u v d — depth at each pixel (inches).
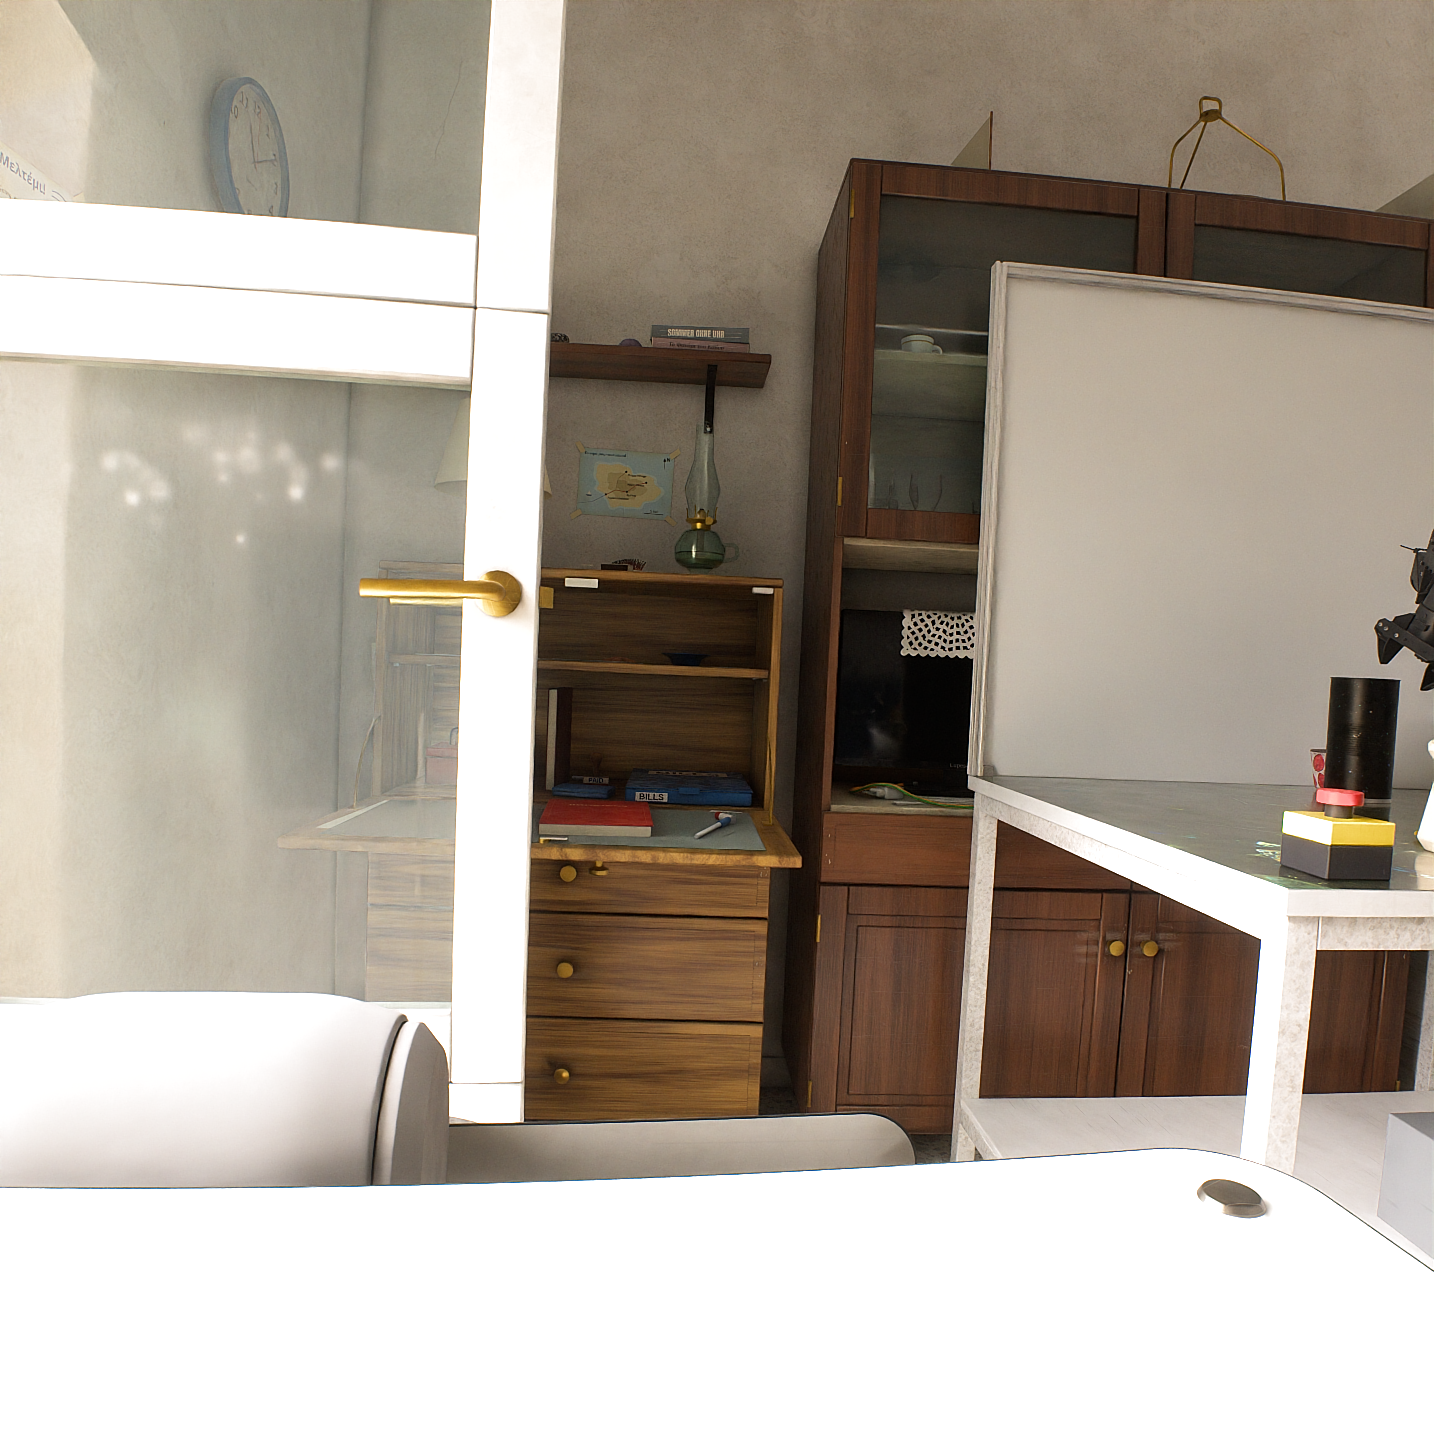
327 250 33.31
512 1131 9.50
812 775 73.04
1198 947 69.39
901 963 68.34
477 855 35.22
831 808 68.25
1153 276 63.25
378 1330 4.91
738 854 52.64
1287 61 83.18
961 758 77.71
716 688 82.45
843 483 66.41
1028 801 53.98
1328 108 83.57
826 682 68.11
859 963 68.19
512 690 35.11
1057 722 65.03
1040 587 64.50
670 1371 4.74
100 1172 6.23
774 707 68.89
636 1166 9.73
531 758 35.43
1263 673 65.89
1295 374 65.04
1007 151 82.37
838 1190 6.57
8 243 31.62
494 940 35.47
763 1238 5.96
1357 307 64.32
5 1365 4.40
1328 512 65.68
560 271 81.03
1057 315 63.69
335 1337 4.83
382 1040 7.42
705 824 61.81
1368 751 57.19
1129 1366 4.86
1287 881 32.37
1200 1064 69.84
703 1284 5.47
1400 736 66.86
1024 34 81.94
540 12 33.98
